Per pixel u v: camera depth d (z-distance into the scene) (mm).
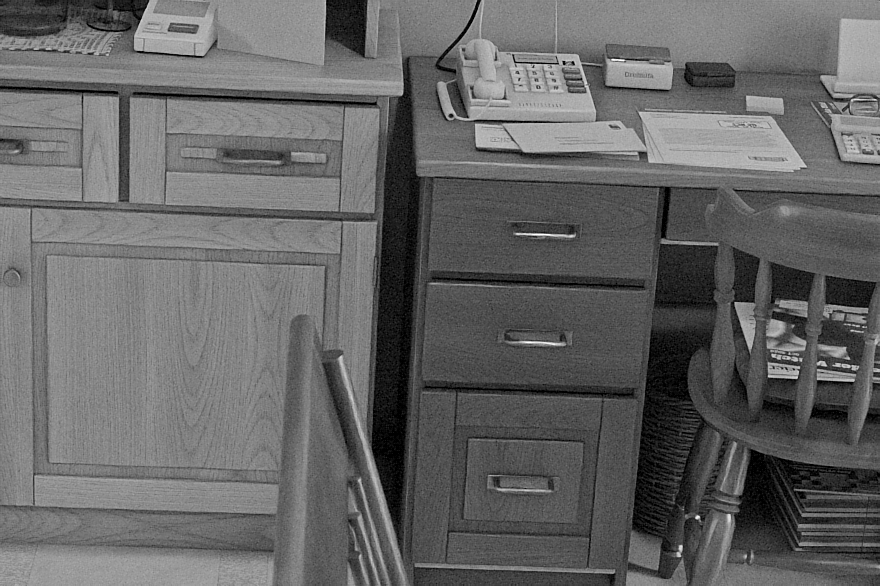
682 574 3726
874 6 3813
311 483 1618
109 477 3606
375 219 3471
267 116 3387
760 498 4008
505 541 3517
